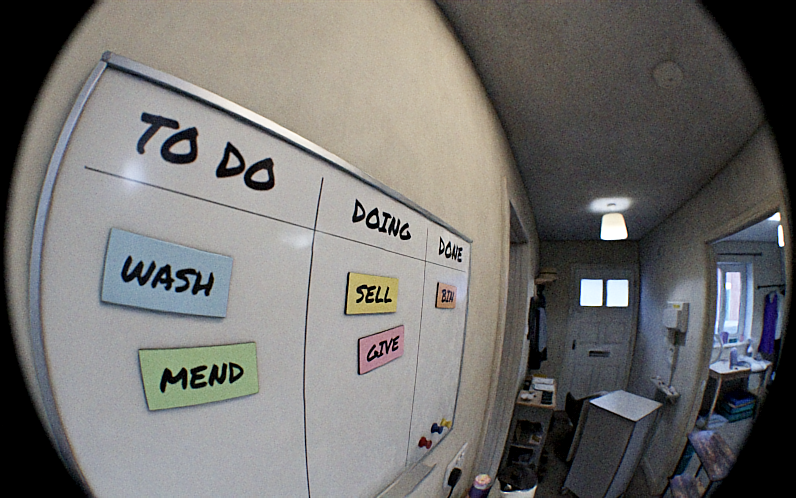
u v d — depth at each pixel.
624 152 0.972
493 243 0.776
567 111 0.841
